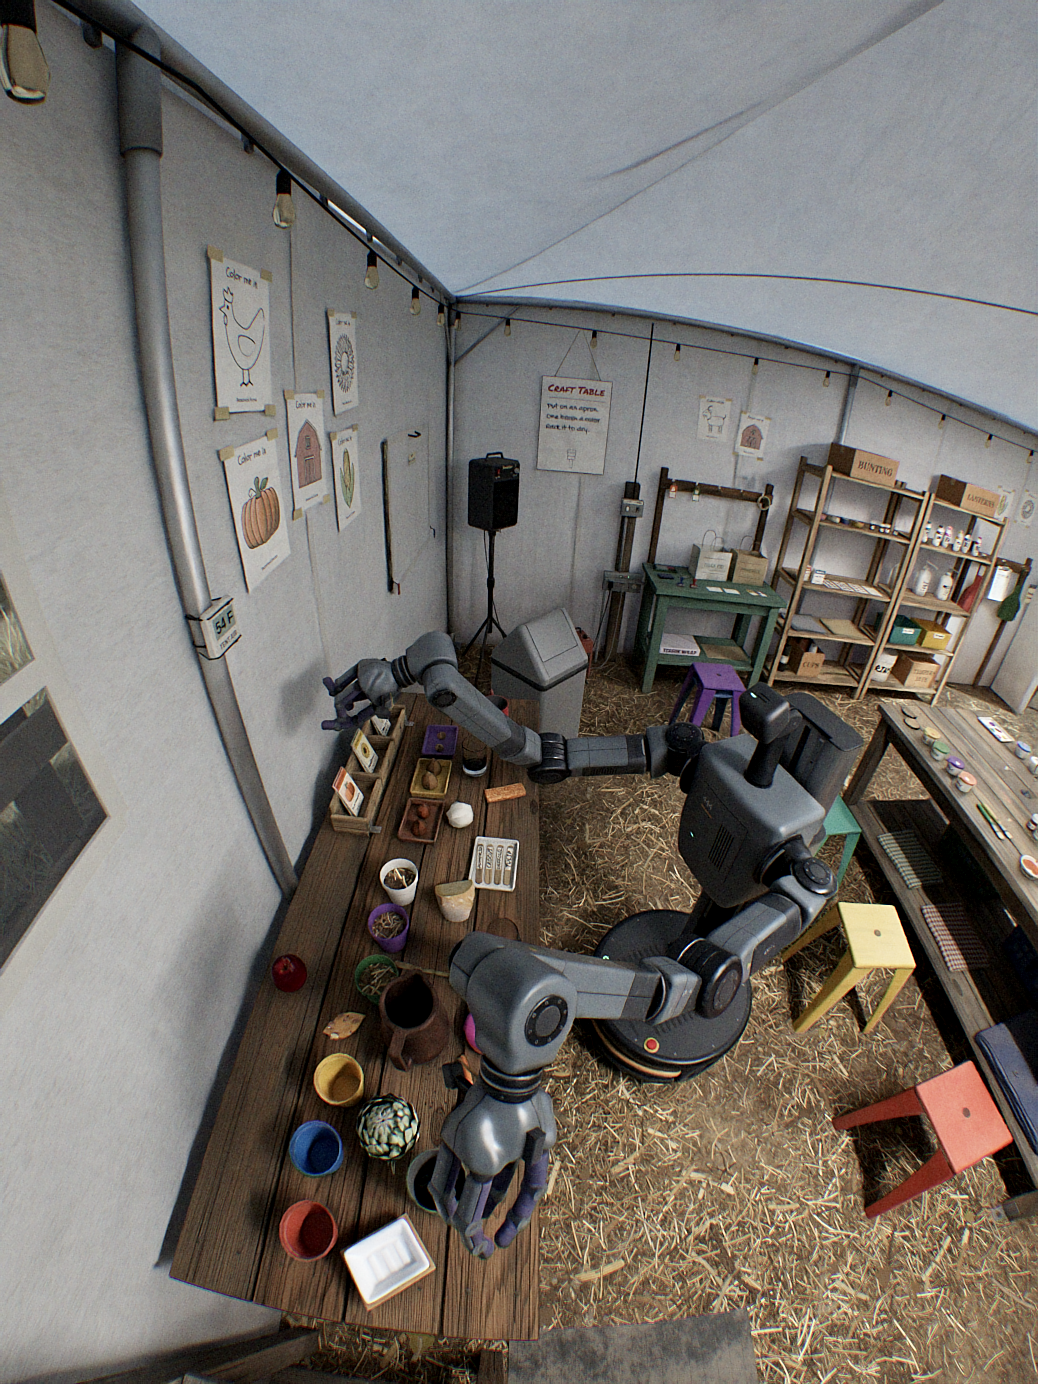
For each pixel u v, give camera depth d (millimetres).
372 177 925
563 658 2410
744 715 922
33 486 402
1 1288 245
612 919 2039
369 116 663
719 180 1470
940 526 2958
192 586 703
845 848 1946
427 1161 657
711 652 3552
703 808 1103
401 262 1598
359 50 475
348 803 1305
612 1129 1341
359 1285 480
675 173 1489
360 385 1449
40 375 375
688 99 776
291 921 1053
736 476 3195
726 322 2615
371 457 1669
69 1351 285
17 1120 332
